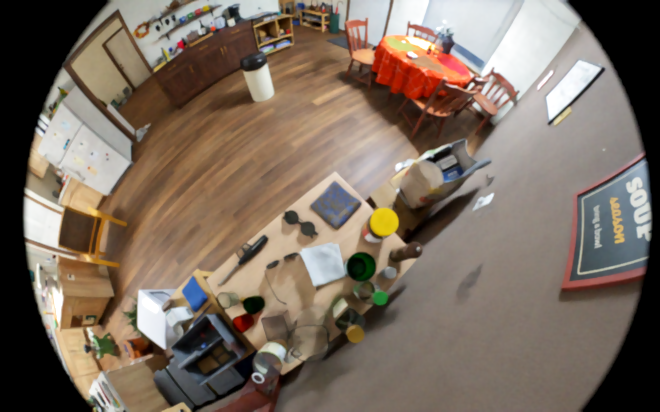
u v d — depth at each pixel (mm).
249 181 1649
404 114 1836
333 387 362
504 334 164
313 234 654
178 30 1067
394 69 1471
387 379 278
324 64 2284
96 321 777
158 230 1441
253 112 1917
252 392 386
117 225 1387
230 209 1561
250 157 1726
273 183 1653
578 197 146
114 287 1140
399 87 1565
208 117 1897
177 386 616
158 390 586
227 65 1968
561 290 115
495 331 184
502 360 130
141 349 856
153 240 1403
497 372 121
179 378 644
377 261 637
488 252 377
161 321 660
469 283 356
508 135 953
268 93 1916
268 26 1982
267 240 629
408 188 1147
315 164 1729
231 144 1769
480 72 1696
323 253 632
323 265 621
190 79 1694
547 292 139
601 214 79
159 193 1562
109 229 1350
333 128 1871
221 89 2079
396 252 581
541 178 320
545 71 732
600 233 74
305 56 2362
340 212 675
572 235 133
